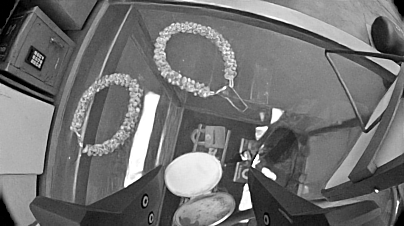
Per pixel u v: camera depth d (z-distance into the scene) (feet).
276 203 0.253
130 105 0.426
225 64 0.446
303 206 0.227
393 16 4.160
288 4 3.943
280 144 1.135
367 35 3.852
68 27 3.660
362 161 0.201
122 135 0.414
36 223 0.285
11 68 2.002
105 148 0.401
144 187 0.292
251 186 0.361
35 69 2.672
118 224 0.206
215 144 1.192
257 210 0.323
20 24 2.010
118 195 0.258
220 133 1.205
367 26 3.904
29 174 2.721
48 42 2.828
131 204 0.246
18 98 2.220
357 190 0.201
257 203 0.325
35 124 2.788
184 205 0.384
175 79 0.432
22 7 2.474
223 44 0.444
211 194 0.392
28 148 2.606
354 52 0.321
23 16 2.015
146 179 0.322
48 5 2.661
